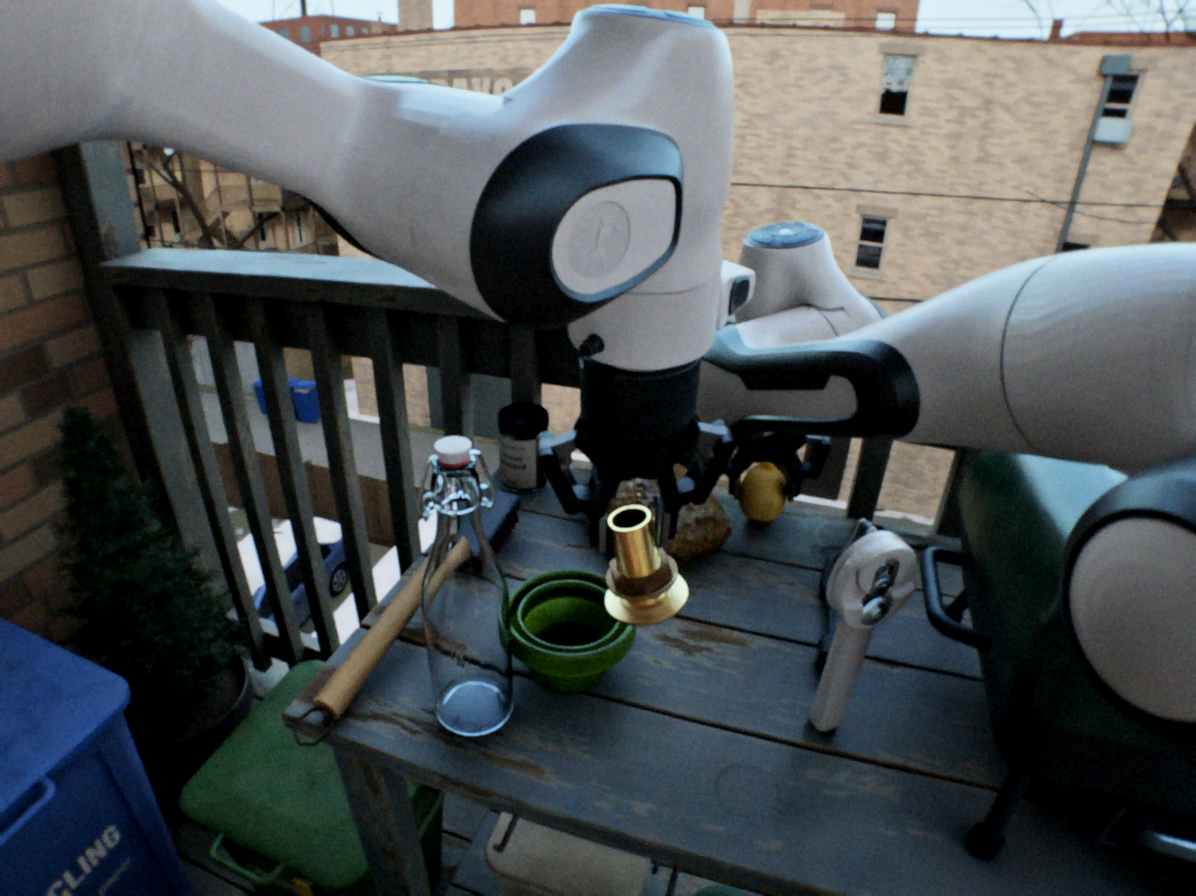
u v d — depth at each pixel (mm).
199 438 1319
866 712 586
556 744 563
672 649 662
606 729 577
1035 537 432
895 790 514
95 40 151
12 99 141
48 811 785
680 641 672
